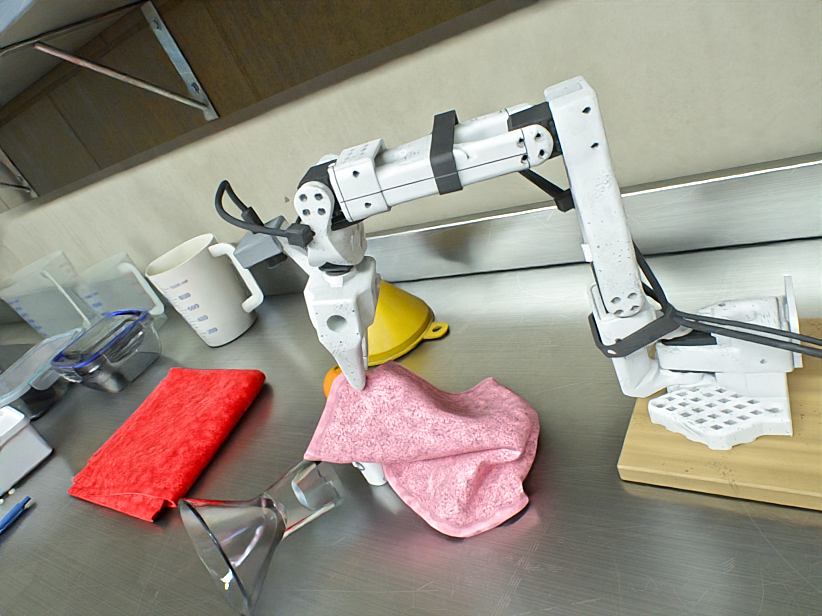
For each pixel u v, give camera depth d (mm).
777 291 494
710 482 364
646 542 363
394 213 773
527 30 549
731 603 315
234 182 884
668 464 384
